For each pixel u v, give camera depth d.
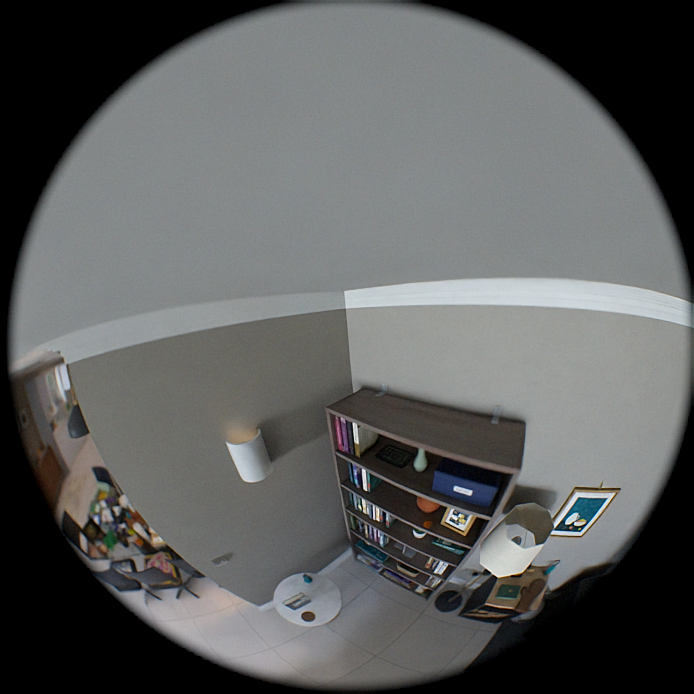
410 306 0.936
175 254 0.120
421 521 0.766
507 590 0.366
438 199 0.098
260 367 0.865
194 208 0.072
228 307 0.680
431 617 0.584
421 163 0.064
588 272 0.220
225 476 0.727
